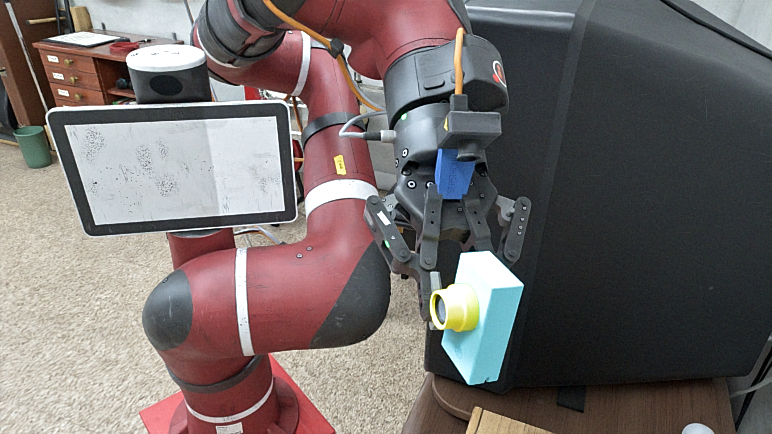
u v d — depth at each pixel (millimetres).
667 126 608
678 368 812
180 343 637
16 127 3173
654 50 584
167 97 596
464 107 374
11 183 2898
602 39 571
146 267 2273
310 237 694
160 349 681
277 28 504
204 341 626
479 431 662
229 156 636
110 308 2049
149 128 603
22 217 2604
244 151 636
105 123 592
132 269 2260
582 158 632
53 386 1728
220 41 618
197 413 807
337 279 641
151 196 645
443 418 855
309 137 790
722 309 756
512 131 626
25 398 1688
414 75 444
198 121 609
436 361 854
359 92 516
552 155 627
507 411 827
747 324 776
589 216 671
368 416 1640
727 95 598
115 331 1943
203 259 656
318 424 901
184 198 653
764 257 714
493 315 344
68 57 2790
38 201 2738
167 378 1759
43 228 2523
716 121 604
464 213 414
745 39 861
